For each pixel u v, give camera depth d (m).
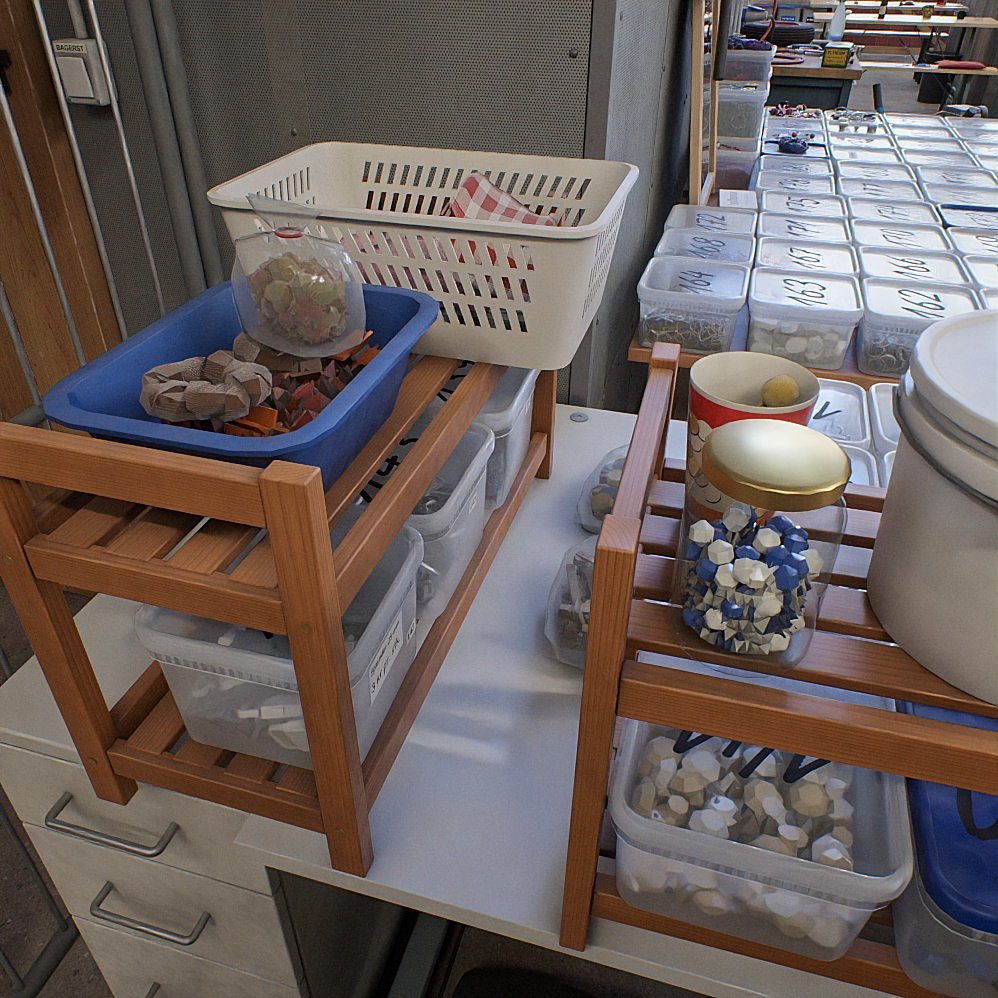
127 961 1.106
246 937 0.959
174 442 0.538
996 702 0.479
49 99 1.394
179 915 0.978
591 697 0.503
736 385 0.625
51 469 0.547
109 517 0.628
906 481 0.488
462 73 1.208
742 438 0.465
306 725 0.619
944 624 0.480
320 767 0.644
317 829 0.700
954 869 0.526
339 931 1.104
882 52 11.026
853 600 0.556
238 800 0.712
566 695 0.893
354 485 0.666
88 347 1.629
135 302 1.601
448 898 0.706
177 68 1.189
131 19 1.116
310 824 0.699
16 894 1.454
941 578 0.471
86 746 0.734
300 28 1.237
